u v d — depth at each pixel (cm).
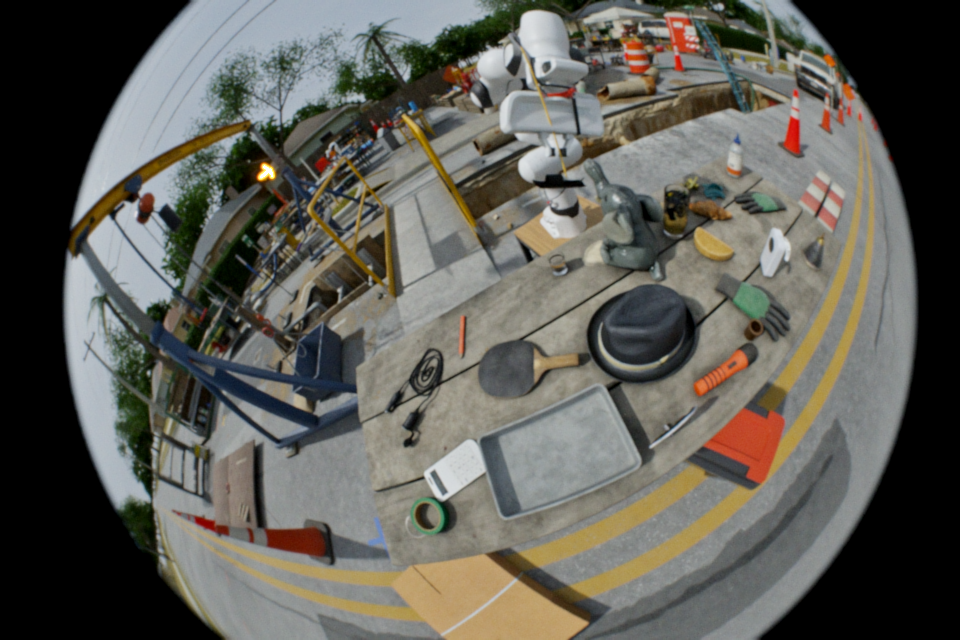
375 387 79.3
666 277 60.6
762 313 40.5
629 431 45.6
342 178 688.5
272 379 118.9
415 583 83.5
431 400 68.8
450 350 75.9
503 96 70.8
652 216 56.0
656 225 70.8
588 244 77.6
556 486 44.8
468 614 66.2
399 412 70.4
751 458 43.1
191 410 289.3
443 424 63.3
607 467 43.0
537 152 78.4
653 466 39.3
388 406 70.6
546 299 72.6
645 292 48.8
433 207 299.8
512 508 45.0
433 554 43.0
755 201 55.3
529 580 77.1
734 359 39.0
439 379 71.4
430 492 53.3
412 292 222.3
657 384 48.2
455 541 44.0
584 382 55.8
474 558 87.5
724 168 70.8
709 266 56.0
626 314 49.7
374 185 484.4
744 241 53.6
